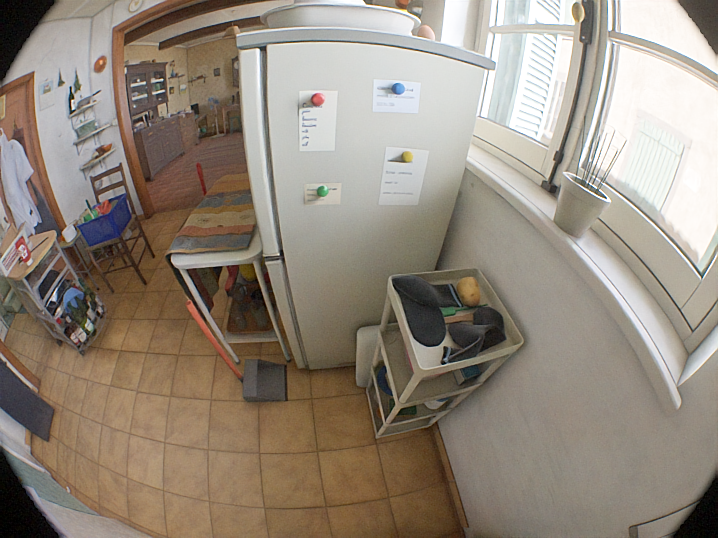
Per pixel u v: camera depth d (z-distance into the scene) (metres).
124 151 1.542
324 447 0.889
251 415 0.950
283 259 0.690
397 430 0.926
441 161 0.554
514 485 0.421
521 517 0.346
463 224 0.727
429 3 0.602
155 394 0.895
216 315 1.344
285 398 1.041
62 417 0.482
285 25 0.316
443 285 0.619
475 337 0.445
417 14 0.692
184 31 2.282
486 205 0.604
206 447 0.781
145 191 1.979
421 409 0.790
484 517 0.496
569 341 0.358
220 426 0.876
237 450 0.810
